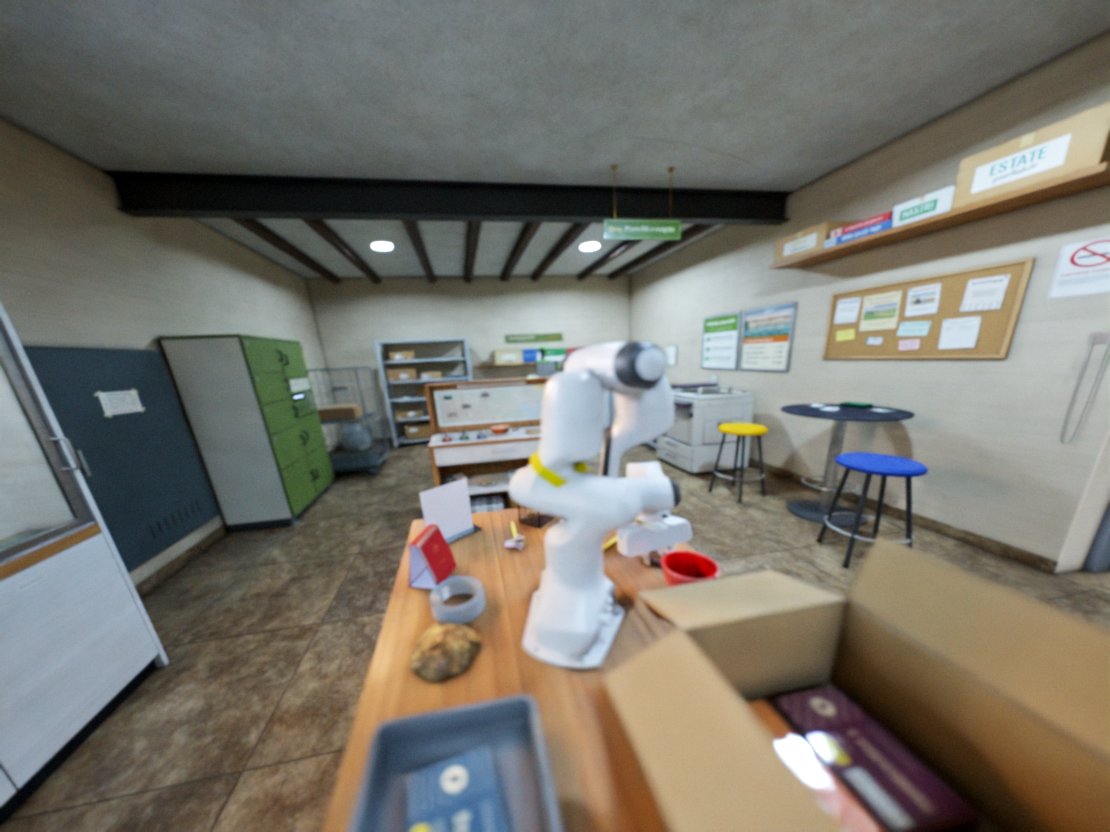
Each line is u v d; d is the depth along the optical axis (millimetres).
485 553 943
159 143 1822
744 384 3500
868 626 470
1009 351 1788
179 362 2292
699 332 4048
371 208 2356
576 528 608
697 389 3562
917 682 423
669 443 3609
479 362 5358
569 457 598
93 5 1132
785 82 1613
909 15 1308
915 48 1459
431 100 1616
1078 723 310
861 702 493
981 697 368
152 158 1945
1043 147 1461
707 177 2473
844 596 1660
